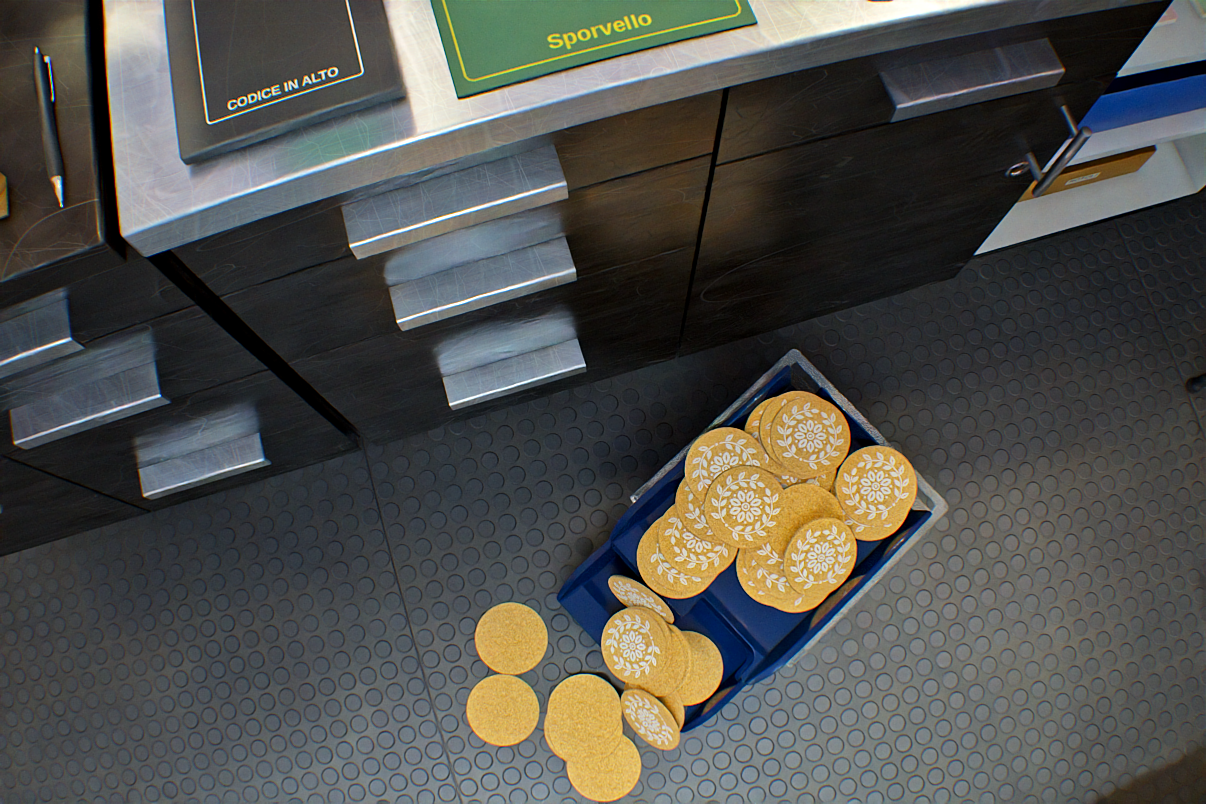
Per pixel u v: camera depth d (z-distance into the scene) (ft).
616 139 2.428
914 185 3.286
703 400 4.767
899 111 2.448
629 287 3.443
